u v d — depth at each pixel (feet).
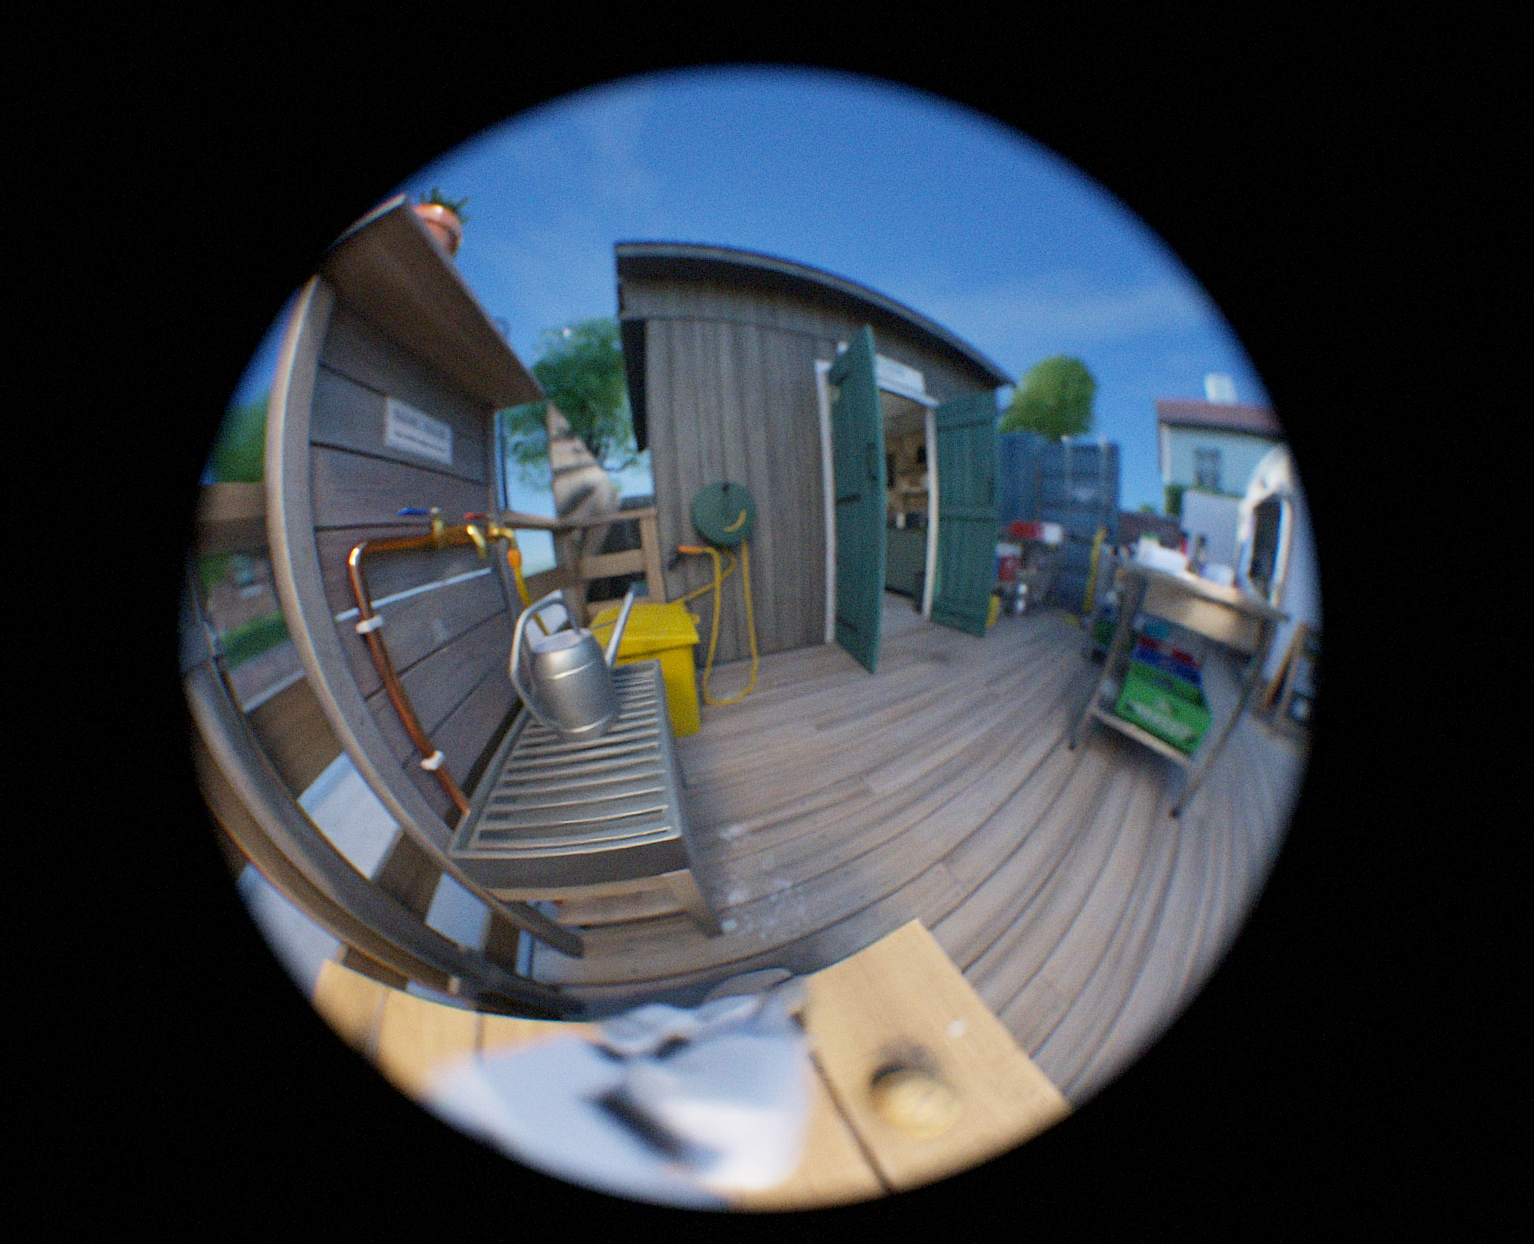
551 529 3.962
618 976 1.211
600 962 1.290
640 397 8.022
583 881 0.976
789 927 1.674
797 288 3.759
